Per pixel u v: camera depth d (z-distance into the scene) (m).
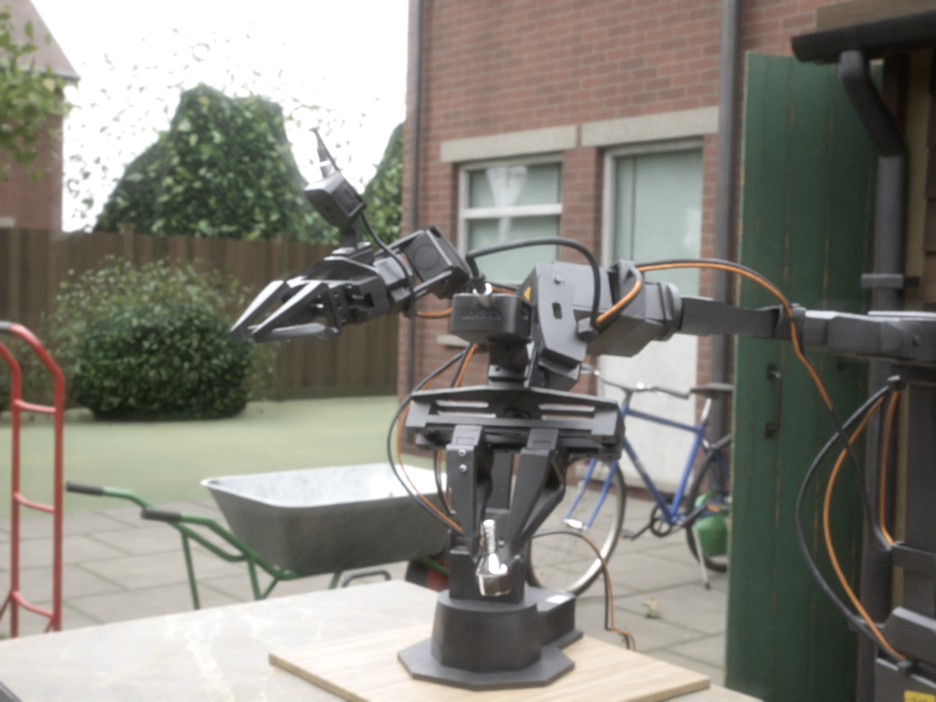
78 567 5.505
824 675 3.449
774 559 3.392
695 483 5.485
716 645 4.512
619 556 6.030
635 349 0.969
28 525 6.436
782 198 3.343
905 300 3.059
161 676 1.480
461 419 0.861
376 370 14.693
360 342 14.534
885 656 1.099
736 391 3.322
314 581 5.351
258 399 13.693
